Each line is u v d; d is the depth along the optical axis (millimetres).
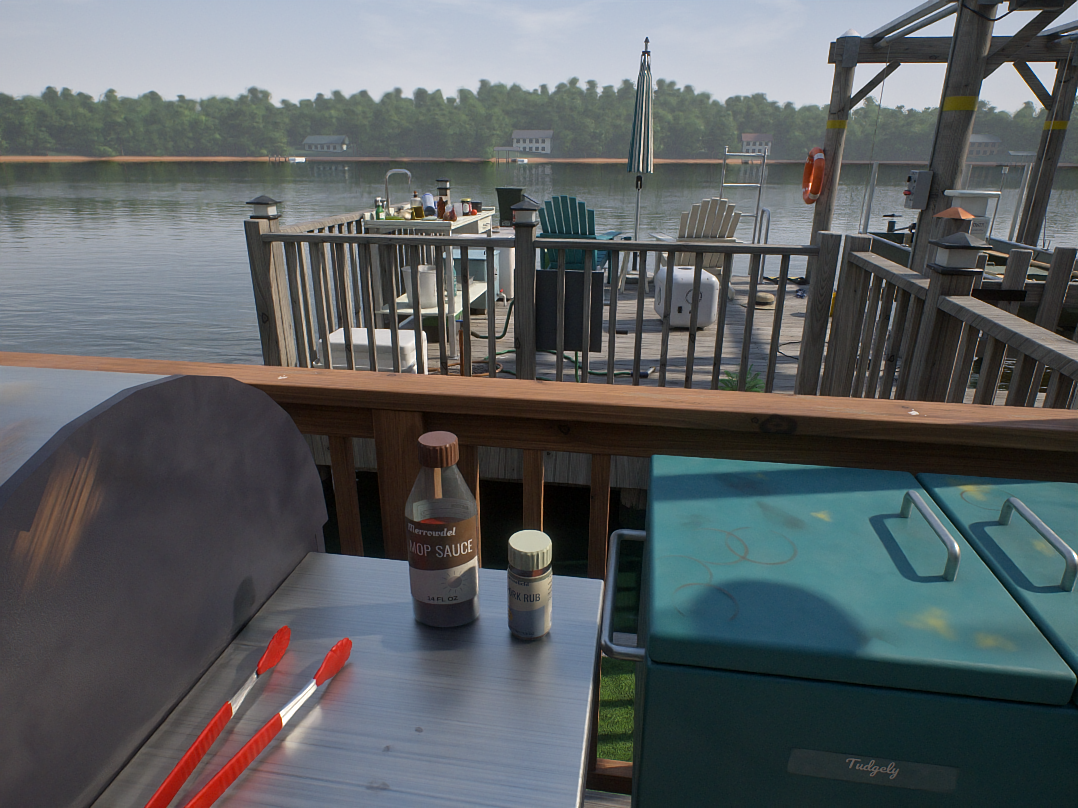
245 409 652
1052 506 896
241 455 650
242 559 662
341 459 1223
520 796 503
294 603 717
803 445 1077
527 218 3052
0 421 472
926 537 821
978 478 973
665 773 713
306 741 548
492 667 629
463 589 666
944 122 4212
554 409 1088
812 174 7376
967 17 3996
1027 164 6513
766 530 834
